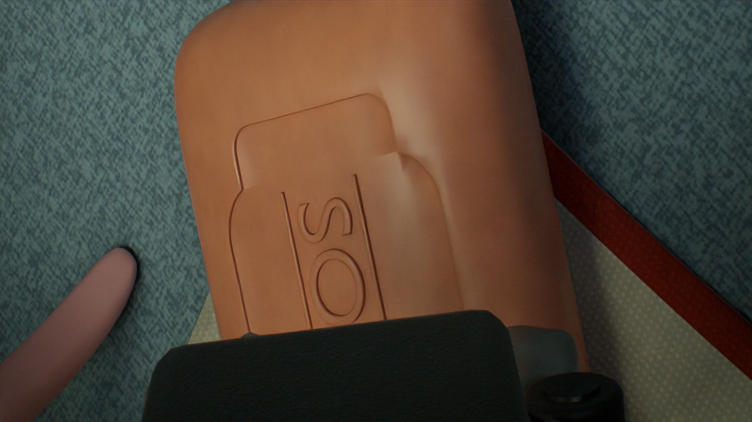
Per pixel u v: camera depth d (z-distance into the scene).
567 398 0.253
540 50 0.333
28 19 0.392
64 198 0.393
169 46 0.375
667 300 0.325
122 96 0.382
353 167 0.320
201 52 0.337
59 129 0.392
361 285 0.321
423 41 0.313
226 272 0.337
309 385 0.165
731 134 0.317
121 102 0.383
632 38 0.324
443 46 0.313
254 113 0.328
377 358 0.169
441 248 0.315
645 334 0.328
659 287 0.325
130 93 0.381
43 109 0.393
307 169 0.325
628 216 0.327
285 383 0.166
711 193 0.320
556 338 0.274
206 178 0.337
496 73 0.315
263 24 0.330
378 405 0.160
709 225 0.321
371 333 0.175
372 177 0.319
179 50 0.374
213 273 0.340
